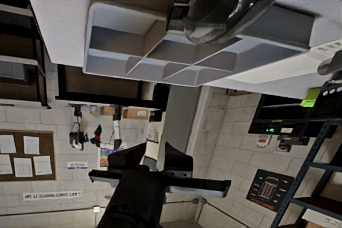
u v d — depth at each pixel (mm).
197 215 3047
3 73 1339
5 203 2140
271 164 1898
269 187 1919
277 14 151
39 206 2274
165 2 128
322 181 1488
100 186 2395
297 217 1685
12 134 1855
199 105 2413
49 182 2182
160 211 143
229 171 2409
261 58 210
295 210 1699
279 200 1828
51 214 2366
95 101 1388
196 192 155
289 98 1702
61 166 2142
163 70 306
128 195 139
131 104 1471
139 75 302
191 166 150
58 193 2269
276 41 155
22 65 1352
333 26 175
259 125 1652
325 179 1470
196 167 2708
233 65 245
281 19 153
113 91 1961
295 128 1386
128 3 123
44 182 2165
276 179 1851
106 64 284
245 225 2178
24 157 1977
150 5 127
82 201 2413
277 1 146
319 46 214
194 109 2481
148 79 309
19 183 2089
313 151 1293
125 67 292
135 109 1657
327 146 1478
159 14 128
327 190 1483
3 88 1690
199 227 2907
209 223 2781
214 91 2285
